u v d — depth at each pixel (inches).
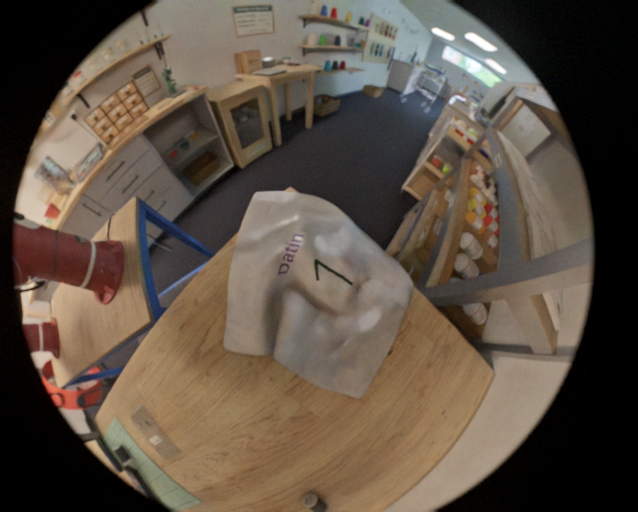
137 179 27.71
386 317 8.16
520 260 4.44
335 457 5.41
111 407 4.57
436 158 35.77
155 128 30.95
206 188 53.57
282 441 5.96
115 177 21.86
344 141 65.88
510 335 7.30
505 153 9.33
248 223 10.61
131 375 6.40
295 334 6.54
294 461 5.30
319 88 69.81
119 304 9.98
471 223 15.29
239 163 55.45
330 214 10.73
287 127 69.35
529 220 5.16
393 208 53.45
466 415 5.40
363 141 66.77
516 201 5.97
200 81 31.01
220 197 53.86
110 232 12.68
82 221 18.13
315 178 56.87
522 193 6.30
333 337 7.95
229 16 15.77
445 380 6.98
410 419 6.18
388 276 9.42
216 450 5.20
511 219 6.13
